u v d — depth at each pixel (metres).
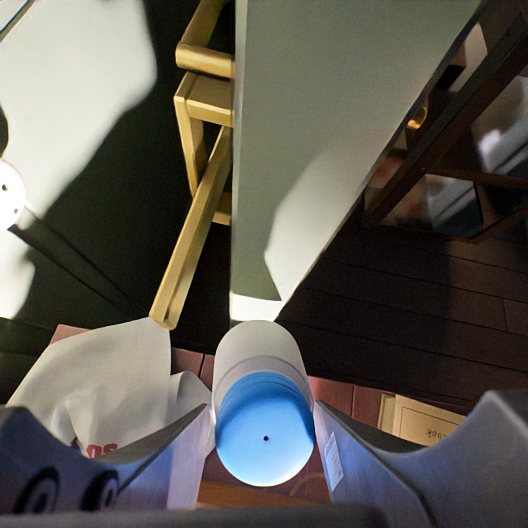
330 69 0.068
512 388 1.162
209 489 0.287
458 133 0.744
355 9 0.057
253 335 0.178
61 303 0.428
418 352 1.173
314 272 1.250
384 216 1.107
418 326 1.213
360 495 0.082
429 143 0.791
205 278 1.186
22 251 0.337
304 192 0.110
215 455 0.326
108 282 0.585
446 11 0.054
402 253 1.333
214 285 1.180
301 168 0.099
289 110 0.080
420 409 0.335
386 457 0.067
